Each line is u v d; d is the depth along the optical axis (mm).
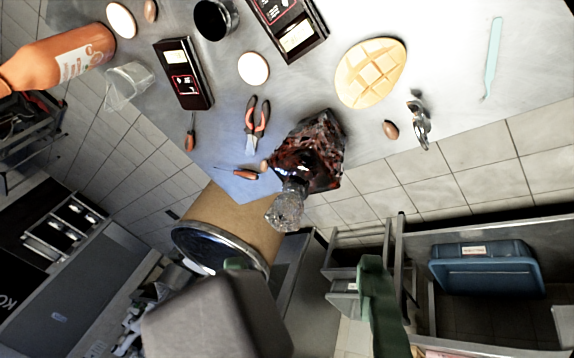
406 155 1511
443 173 1504
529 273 1479
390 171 1635
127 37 531
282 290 1923
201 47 497
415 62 384
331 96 473
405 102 431
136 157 2676
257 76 489
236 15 419
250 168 707
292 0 361
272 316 59
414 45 369
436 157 1449
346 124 503
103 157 2951
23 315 3482
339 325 2219
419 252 1728
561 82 337
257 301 55
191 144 693
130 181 3144
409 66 391
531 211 1469
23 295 3517
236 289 51
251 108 541
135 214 3915
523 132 1195
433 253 1568
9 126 3046
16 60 428
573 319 910
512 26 317
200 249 1308
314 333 1945
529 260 1231
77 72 525
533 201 1423
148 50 547
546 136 1171
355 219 2102
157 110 675
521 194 1418
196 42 493
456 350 1065
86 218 4129
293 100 508
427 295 1932
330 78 449
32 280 3619
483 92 379
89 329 3915
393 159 1564
